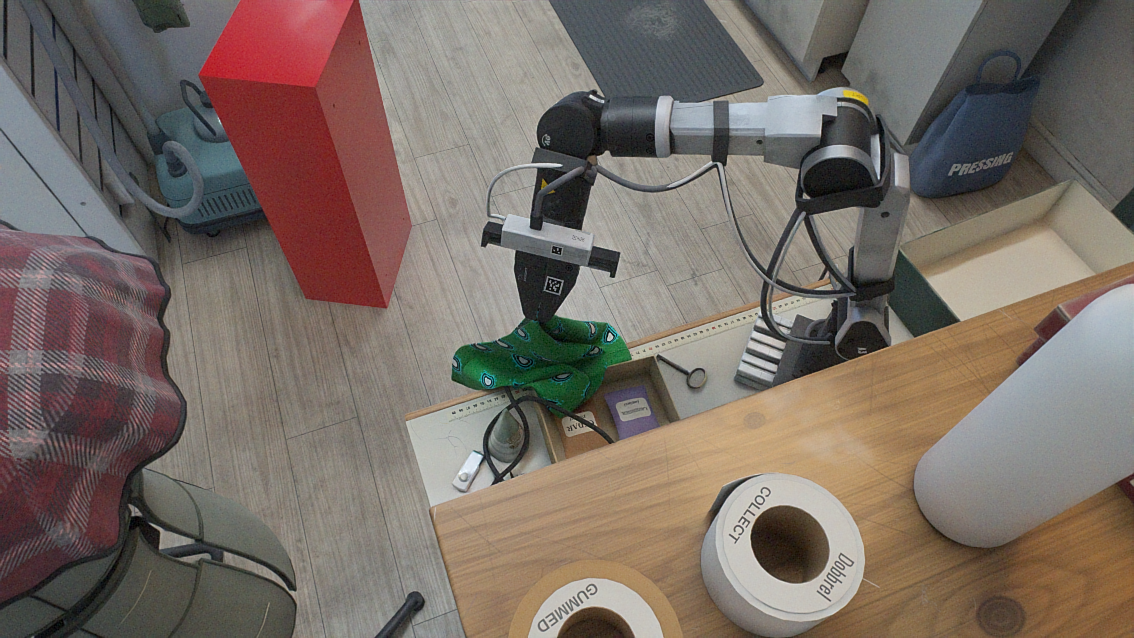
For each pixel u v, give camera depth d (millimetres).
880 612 415
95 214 1895
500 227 829
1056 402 324
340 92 1597
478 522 438
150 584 592
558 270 819
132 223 2061
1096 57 2191
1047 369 329
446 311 2128
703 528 438
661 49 2727
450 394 1992
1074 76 2272
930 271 1158
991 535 412
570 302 2152
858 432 472
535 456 991
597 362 1007
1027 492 366
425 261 2218
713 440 467
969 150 2209
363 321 2106
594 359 1021
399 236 2165
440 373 2025
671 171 2423
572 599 387
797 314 1072
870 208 708
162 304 446
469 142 2474
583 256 752
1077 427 319
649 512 442
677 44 2743
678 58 2701
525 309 856
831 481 455
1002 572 428
